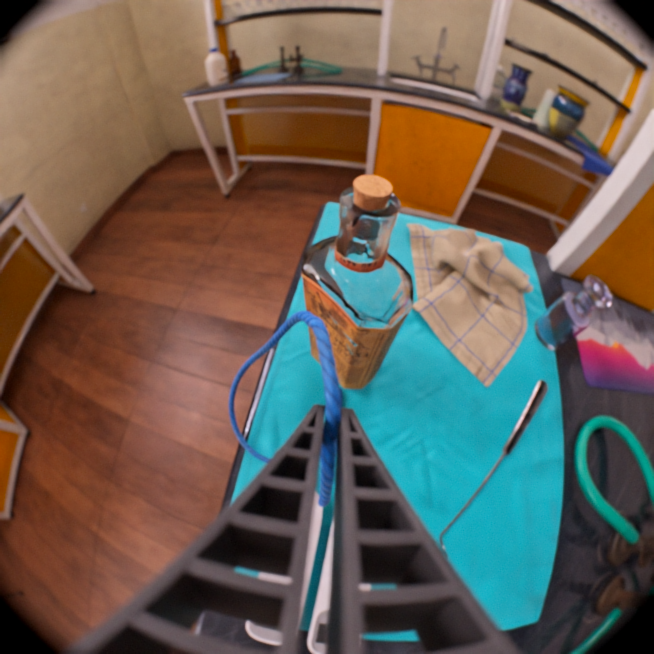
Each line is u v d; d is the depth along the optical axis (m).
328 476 0.086
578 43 0.595
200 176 1.909
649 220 0.190
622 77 0.576
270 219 1.580
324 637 0.107
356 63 1.290
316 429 0.074
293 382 0.254
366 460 0.061
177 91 1.548
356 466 0.060
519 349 0.269
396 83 0.911
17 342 0.896
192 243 1.491
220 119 1.796
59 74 0.697
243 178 1.848
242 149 1.583
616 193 0.196
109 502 0.764
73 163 1.179
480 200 1.758
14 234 0.778
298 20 1.054
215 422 0.985
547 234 1.614
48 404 0.949
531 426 0.224
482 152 1.023
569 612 0.099
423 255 0.336
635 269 0.264
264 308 1.254
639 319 0.290
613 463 0.186
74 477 0.788
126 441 0.914
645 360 0.250
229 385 1.066
